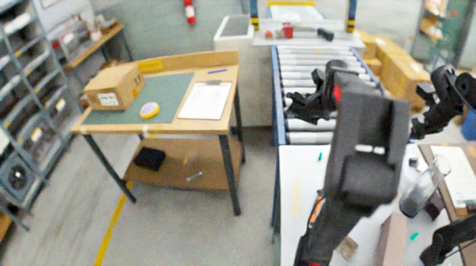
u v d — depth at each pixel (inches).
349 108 7.50
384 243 15.58
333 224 10.01
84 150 88.46
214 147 65.14
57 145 84.54
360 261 16.84
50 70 82.73
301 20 70.01
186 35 130.27
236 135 82.25
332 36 52.86
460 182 18.28
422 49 102.62
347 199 7.90
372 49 87.49
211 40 130.83
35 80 75.98
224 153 40.99
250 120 75.93
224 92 42.00
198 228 57.48
